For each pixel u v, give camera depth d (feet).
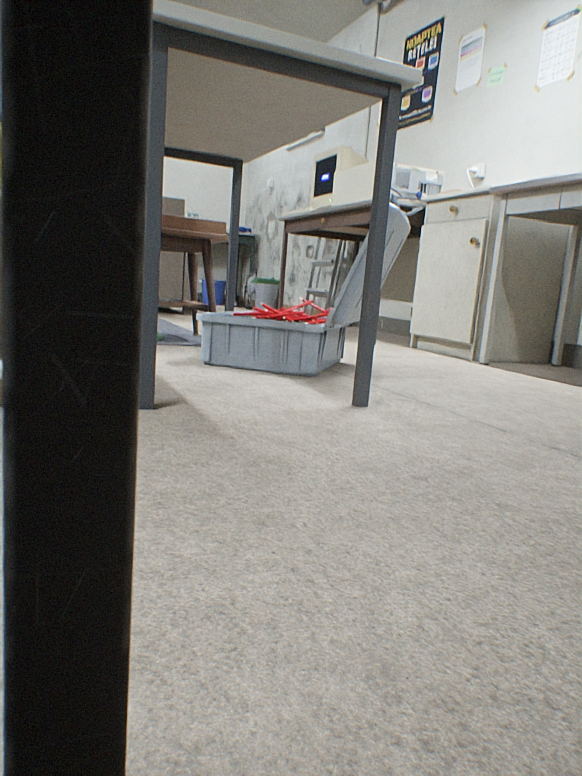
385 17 13.715
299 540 2.104
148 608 1.600
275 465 2.954
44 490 0.446
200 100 5.005
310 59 3.910
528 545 2.224
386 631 1.582
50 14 0.389
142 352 3.854
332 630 1.567
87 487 0.458
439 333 9.337
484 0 10.760
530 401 5.551
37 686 0.472
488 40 10.663
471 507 2.582
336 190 11.107
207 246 7.860
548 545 2.239
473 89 11.016
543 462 3.422
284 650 1.464
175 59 4.108
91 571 0.472
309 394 4.987
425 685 1.376
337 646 1.498
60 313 0.427
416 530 2.280
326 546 2.073
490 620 1.679
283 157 18.955
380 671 1.413
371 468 3.034
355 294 5.685
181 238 7.745
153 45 3.535
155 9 3.415
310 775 1.097
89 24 0.400
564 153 9.154
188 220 7.673
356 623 1.609
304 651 1.467
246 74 4.289
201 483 2.608
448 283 9.141
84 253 0.425
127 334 0.448
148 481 2.579
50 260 0.417
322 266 15.755
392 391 5.484
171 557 1.900
